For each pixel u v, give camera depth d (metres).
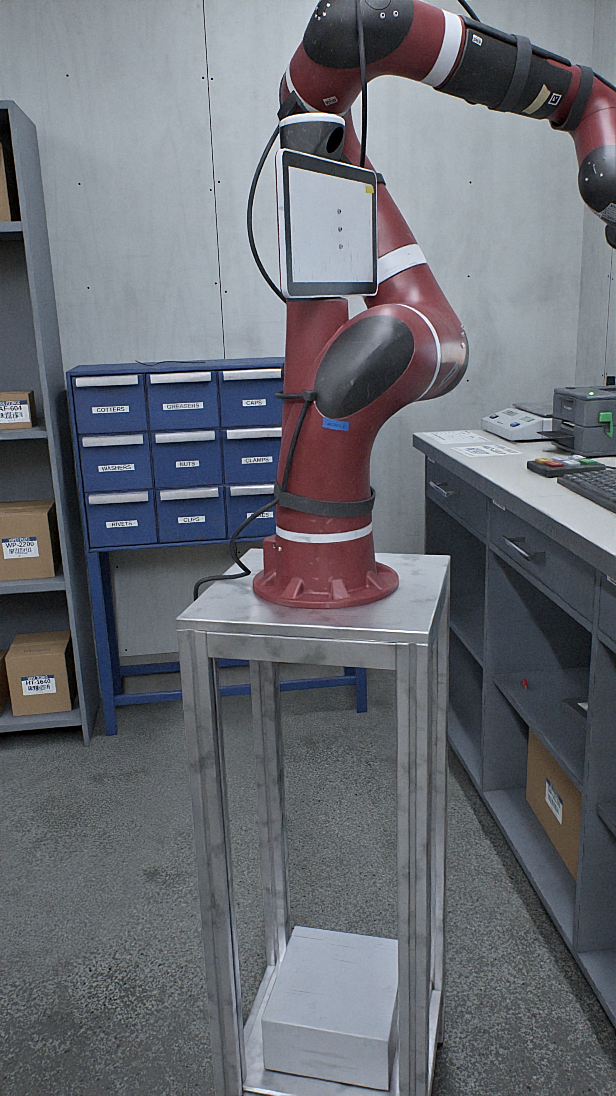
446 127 2.681
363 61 1.068
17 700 2.708
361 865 2.109
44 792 2.472
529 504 1.644
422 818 1.123
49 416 2.426
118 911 1.978
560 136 2.734
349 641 1.078
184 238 2.670
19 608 2.900
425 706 1.077
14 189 2.414
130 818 2.334
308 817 2.311
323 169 1.049
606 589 1.416
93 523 2.586
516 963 1.785
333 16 1.079
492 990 1.718
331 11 1.079
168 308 2.721
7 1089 1.537
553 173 2.762
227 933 1.254
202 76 2.553
